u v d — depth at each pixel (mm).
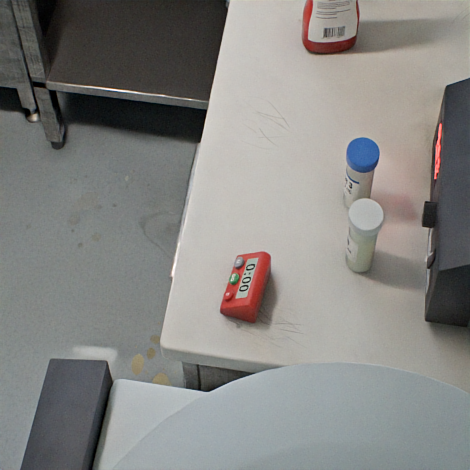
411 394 871
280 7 1301
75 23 2258
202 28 2244
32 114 2400
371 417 851
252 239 1107
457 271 956
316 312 1055
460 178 1005
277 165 1161
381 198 1134
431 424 849
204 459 833
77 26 2253
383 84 1226
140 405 993
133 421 984
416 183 1145
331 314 1055
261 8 1300
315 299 1065
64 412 969
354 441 833
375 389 873
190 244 1105
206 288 1074
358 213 1023
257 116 1202
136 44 2220
